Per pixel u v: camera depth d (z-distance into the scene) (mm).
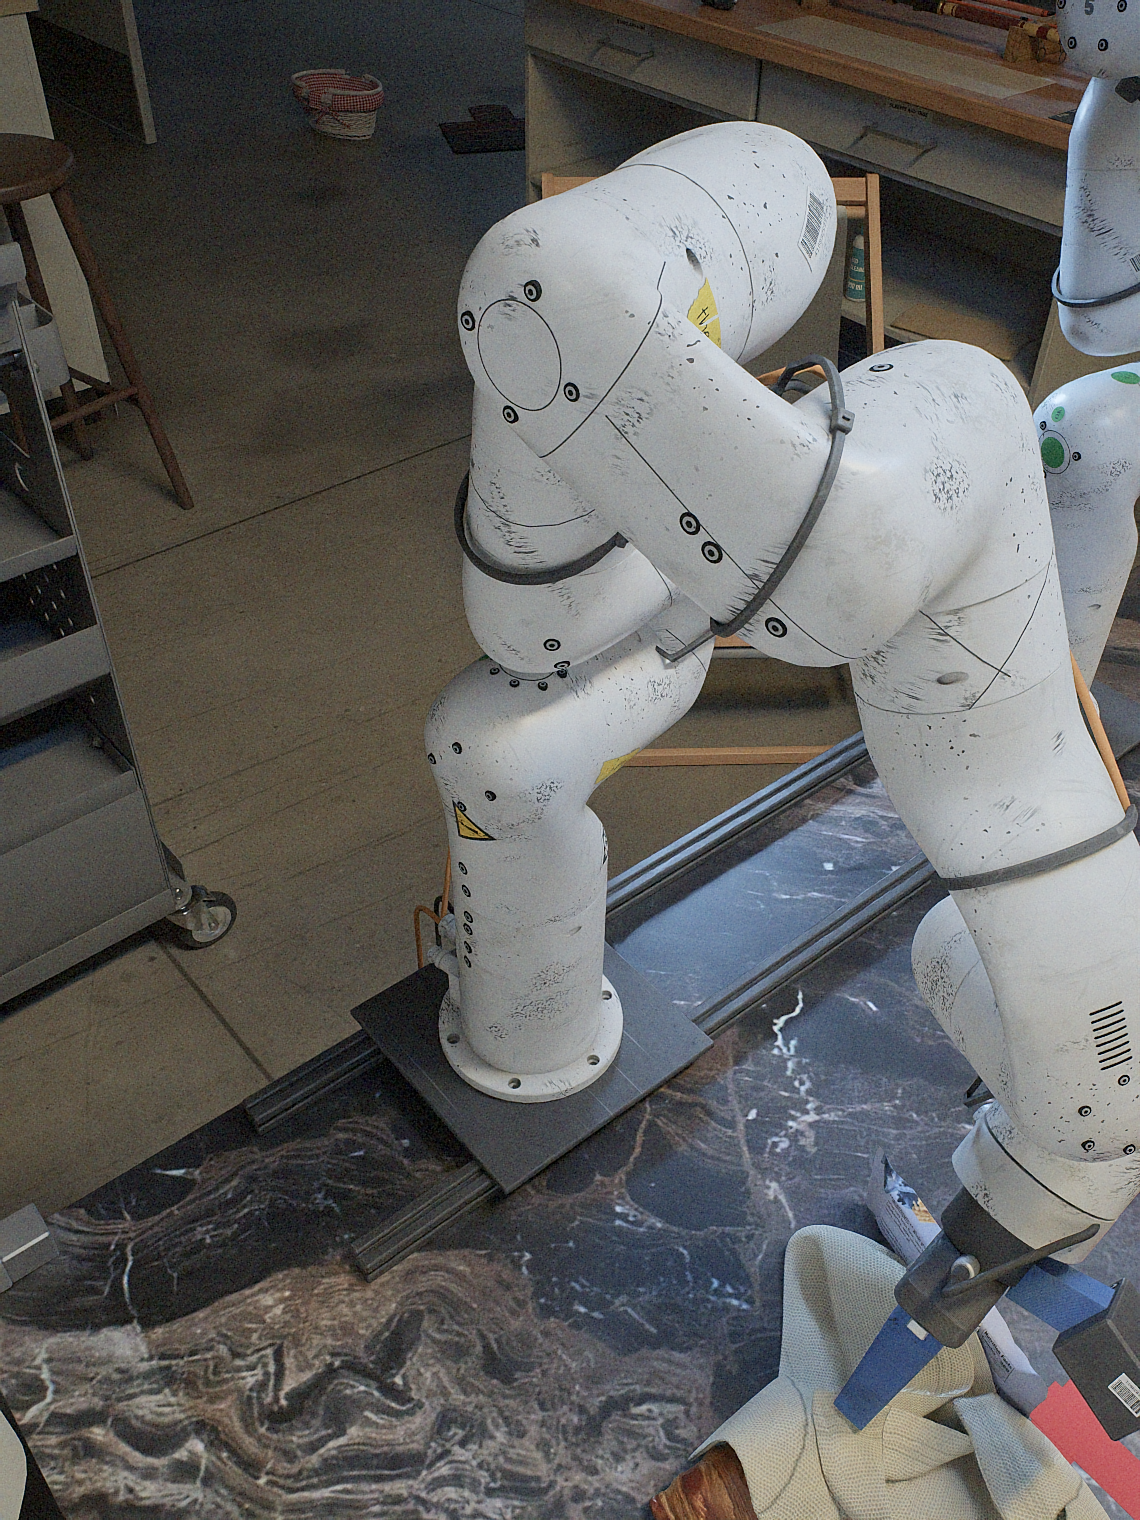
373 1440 744
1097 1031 516
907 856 1092
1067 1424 758
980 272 2979
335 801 2277
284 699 2478
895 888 1037
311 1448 741
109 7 4514
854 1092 921
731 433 424
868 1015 971
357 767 2342
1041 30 2443
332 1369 773
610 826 2245
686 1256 829
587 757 717
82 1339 783
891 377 457
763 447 422
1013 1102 549
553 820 721
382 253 4084
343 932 2060
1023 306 2845
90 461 3113
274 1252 826
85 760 1808
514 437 572
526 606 632
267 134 4906
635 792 2308
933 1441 701
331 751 2372
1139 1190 632
